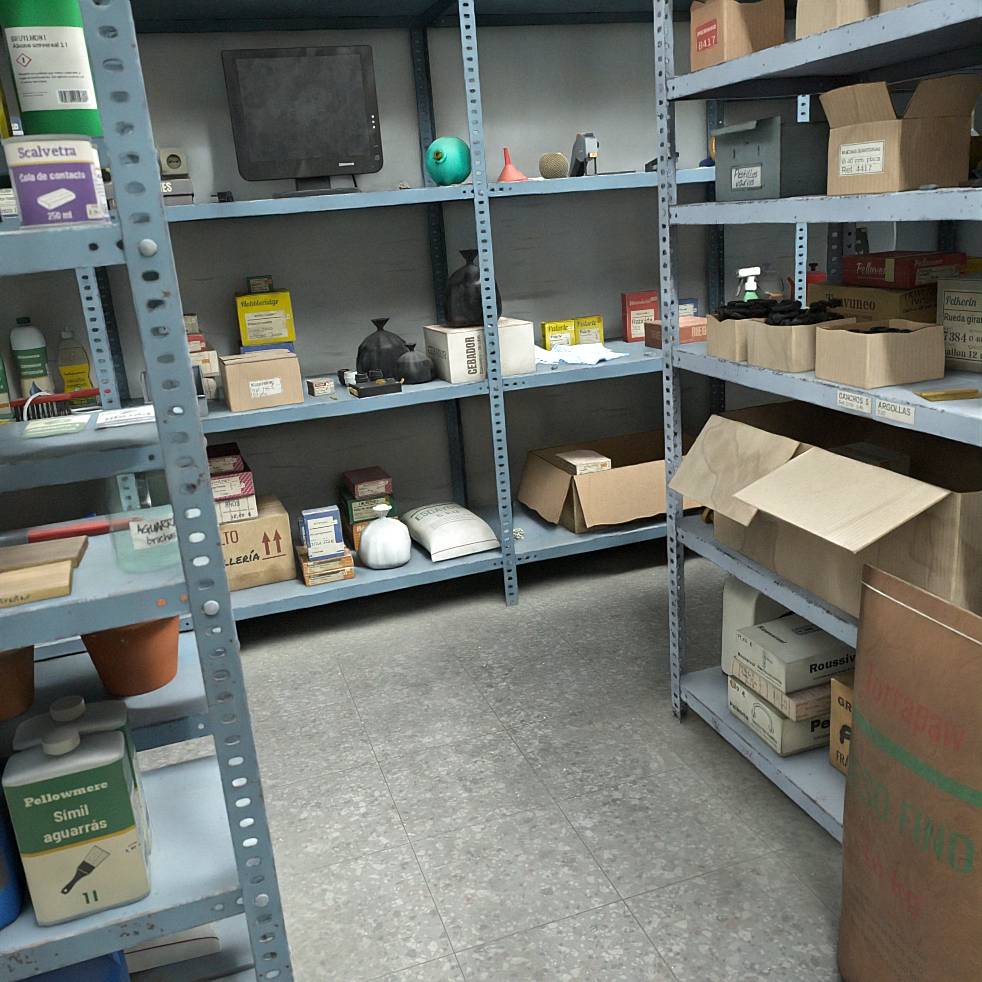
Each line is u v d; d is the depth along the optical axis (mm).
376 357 2759
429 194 2452
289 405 2508
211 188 2758
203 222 2774
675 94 1726
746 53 1594
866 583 1296
